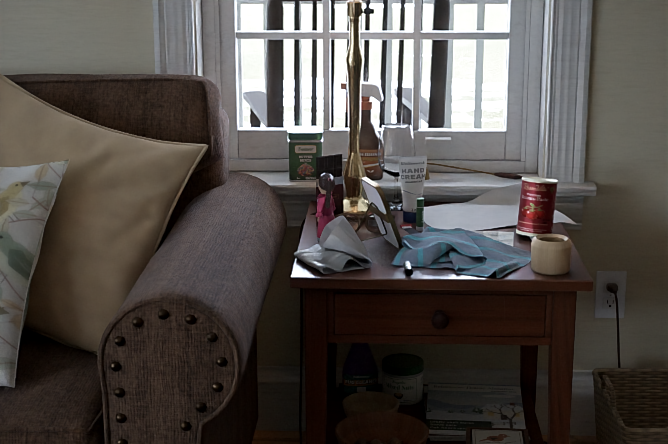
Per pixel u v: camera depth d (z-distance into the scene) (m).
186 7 2.742
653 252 2.845
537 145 2.872
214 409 1.951
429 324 2.282
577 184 2.778
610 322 2.893
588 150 2.791
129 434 1.968
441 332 2.285
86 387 2.117
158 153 2.310
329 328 2.294
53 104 2.469
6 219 2.157
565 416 2.311
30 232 2.169
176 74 2.528
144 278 2.071
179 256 2.125
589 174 2.805
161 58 2.765
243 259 2.224
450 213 2.674
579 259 2.345
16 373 2.185
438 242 2.338
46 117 2.360
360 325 2.289
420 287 2.233
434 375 2.941
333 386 2.865
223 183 2.661
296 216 2.849
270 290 2.911
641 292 2.871
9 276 2.133
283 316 2.926
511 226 2.581
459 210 2.700
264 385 2.955
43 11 2.767
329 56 2.851
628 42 2.726
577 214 2.818
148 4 2.752
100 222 2.254
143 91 2.474
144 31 2.768
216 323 1.915
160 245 2.501
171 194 2.298
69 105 2.468
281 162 2.910
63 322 2.248
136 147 2.324
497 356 2.927
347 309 2.282
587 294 2.878
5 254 2.138
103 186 2.274
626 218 2.828
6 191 2.182
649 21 2.712
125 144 2.326
